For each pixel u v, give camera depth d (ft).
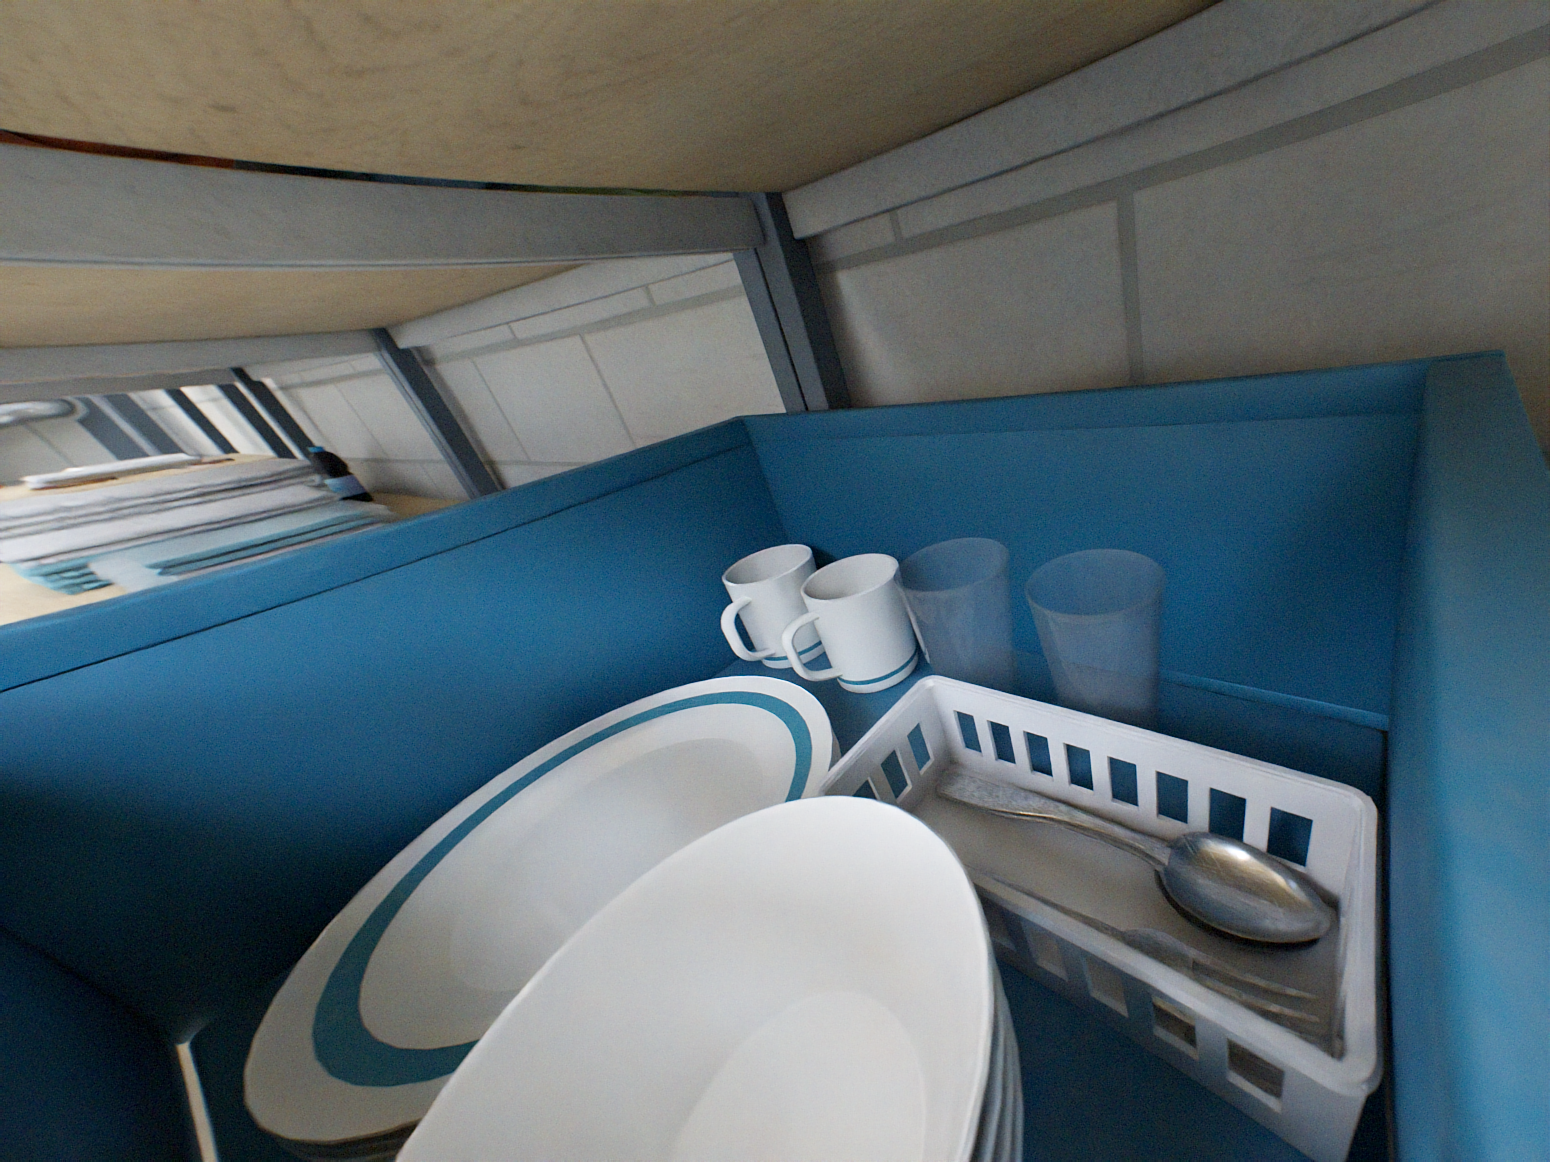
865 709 1.412
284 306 2.744
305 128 1.006
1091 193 1.543
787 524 1.834
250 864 1.084
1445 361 0.822
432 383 4.327
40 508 4.881
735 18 0.830
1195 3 1.159
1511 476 0.489
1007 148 1.485
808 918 0.720
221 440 8.329
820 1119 0.612
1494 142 1.163
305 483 5.686
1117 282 1.595
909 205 1.823
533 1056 0.580
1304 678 1.130
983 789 1.073
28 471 9.997
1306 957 0.777
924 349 2.026
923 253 1.870
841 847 0.713
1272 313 1.442
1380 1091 0.679
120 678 0.978
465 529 1.236
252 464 5.886
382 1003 0.900
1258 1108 0.653
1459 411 0.640
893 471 1.480
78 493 5.527
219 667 1.034
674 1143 0.626
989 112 1.474
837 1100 0.622
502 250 1.417
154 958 1.037
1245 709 1.182
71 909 0.982
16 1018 0.831
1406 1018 0.378
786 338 2.099
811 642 1.639
